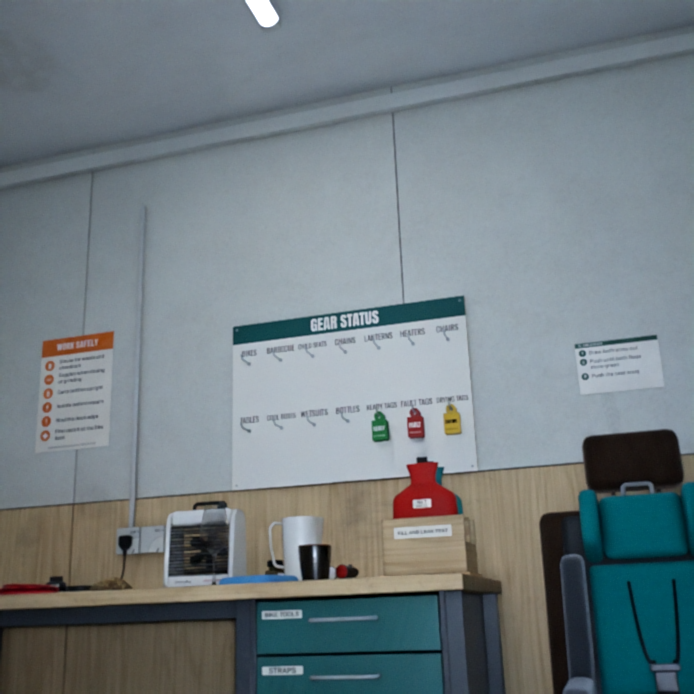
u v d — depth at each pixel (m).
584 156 2.810
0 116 3.187
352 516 2.710
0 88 3.022
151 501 2.927
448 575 1.947
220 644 2.722
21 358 3.246
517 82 2.921
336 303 2.926
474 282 2.803
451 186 2.920
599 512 2.216
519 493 2.580
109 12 2.667
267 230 3.084
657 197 2.702
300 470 2.789
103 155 3.358
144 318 3.135
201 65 2.939
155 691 2.742
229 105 3.173
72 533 2.989
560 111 2.878
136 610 2.187
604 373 2.600
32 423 3.153
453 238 2.866
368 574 2.646
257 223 3.104
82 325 3.206
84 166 3.371
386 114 3.071
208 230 3.157
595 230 2.732
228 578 2.294
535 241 2.780
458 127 2.973
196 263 3.134
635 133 2.780
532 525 2.544
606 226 2.725
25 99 3.090
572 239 2.746
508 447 2.627
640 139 2.770
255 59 2.918
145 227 3.243
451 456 2.658
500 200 2.854
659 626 2.052
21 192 3.468
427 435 2.698
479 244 2.833
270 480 2.809
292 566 2.524
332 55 2.912
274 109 3.208
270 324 2.964
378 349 2.820
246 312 3.018
